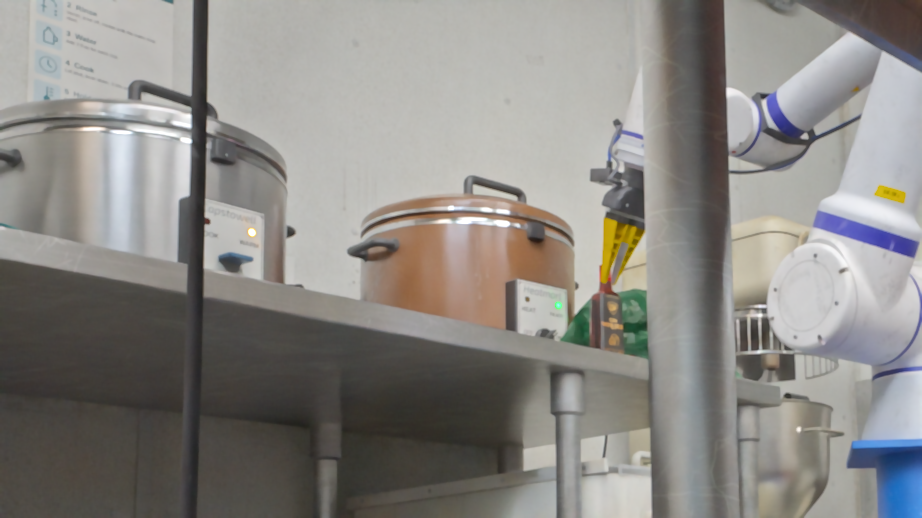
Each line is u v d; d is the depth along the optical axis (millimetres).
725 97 657
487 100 3142
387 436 2793
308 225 2730
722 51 658
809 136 2375
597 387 2354
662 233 635
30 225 1907
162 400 2340
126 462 2391
